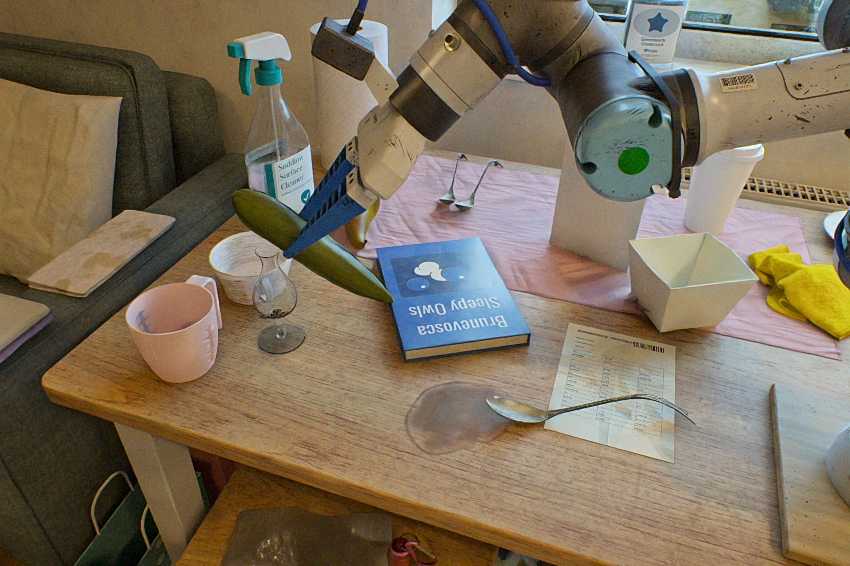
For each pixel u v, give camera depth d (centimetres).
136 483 111.2
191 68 144.9
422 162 112.3
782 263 81.0
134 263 109.9
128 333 72.9
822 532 52.2
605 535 53.1
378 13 123.1
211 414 63.1
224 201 130.6
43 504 99.4
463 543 83.3
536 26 44.0
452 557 81.6
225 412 63.3
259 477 91.1
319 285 81.4
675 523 54.1
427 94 46.1
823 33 47.5
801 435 60.7
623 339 73.8
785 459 58.3
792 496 55.0
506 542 53.8
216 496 126.7
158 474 77.2
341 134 103.3
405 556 78.3
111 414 64.3
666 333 75.0
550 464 58.9
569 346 72.6
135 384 66.2
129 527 111.1
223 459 118.7
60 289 100.2
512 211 98.4
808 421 62.2
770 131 37.7
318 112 104.4
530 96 122.3
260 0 129.8
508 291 77.6
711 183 88.4
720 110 37.1
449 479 57.3
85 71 123.1
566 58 45.2
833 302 76.7
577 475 58.0
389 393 66.0
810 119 37.0
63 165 116.5
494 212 98.0
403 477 57.4
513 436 61.6
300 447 59.9
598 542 52.5
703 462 59.5
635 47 116.0
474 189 104.2
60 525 103.5
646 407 65.0
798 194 108.9
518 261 86.8
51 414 95.8
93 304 101.8
